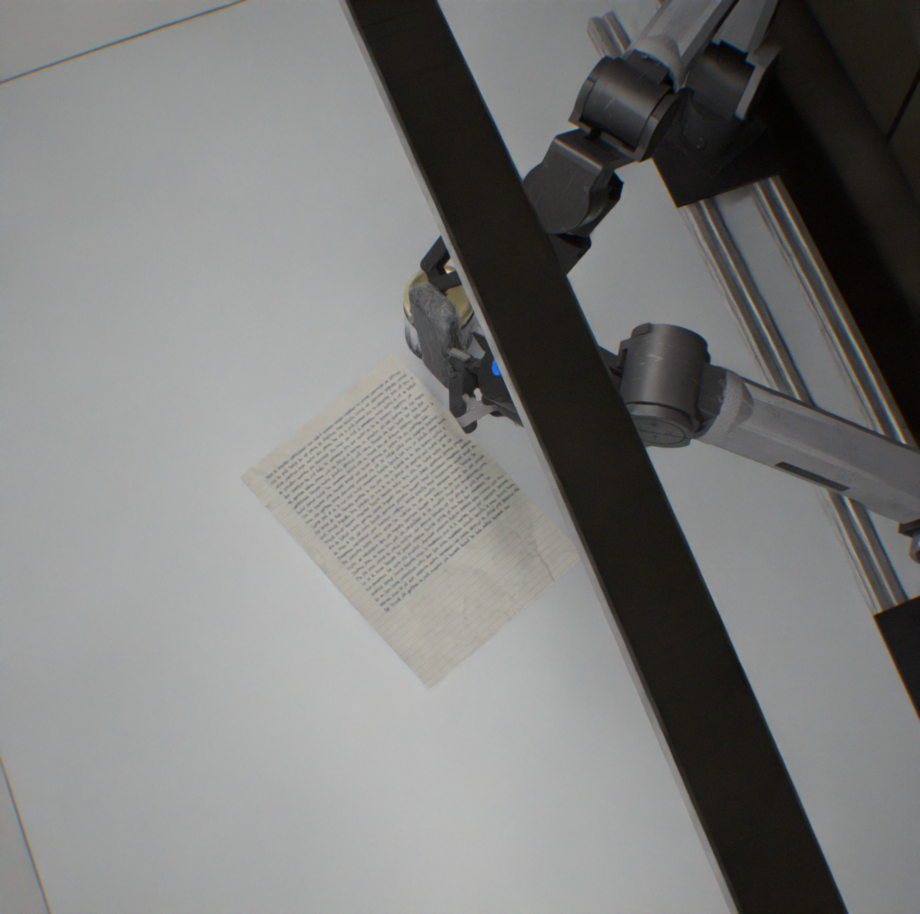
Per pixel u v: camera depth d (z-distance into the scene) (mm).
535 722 1555
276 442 1650
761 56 1565
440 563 1608
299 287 1711
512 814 1524
